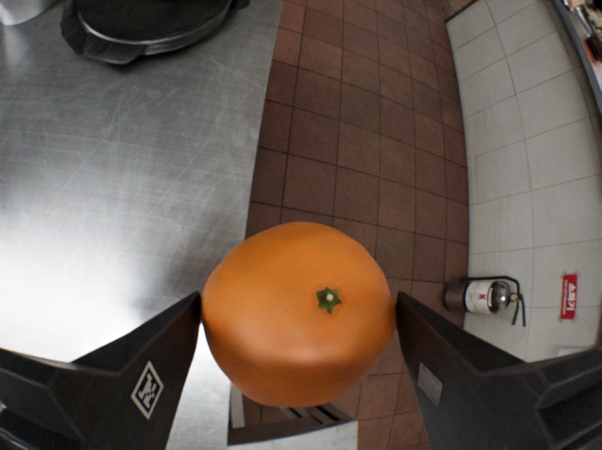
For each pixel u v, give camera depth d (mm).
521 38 1221
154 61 277
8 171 216
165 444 87
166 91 279
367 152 1388
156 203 268
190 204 279
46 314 221
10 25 210
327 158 1314
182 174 279
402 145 1467
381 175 1401
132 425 71
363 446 1240
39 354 213
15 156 220
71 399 50
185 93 286
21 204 220
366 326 106
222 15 273
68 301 231
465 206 1586
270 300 102
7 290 207
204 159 287
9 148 217
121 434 66
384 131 1438
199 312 122
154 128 273
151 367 84
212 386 267
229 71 304
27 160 225
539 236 1166
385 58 1511
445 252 1495
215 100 296
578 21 911
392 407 1309
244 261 111
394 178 1425
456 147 1615
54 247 231
